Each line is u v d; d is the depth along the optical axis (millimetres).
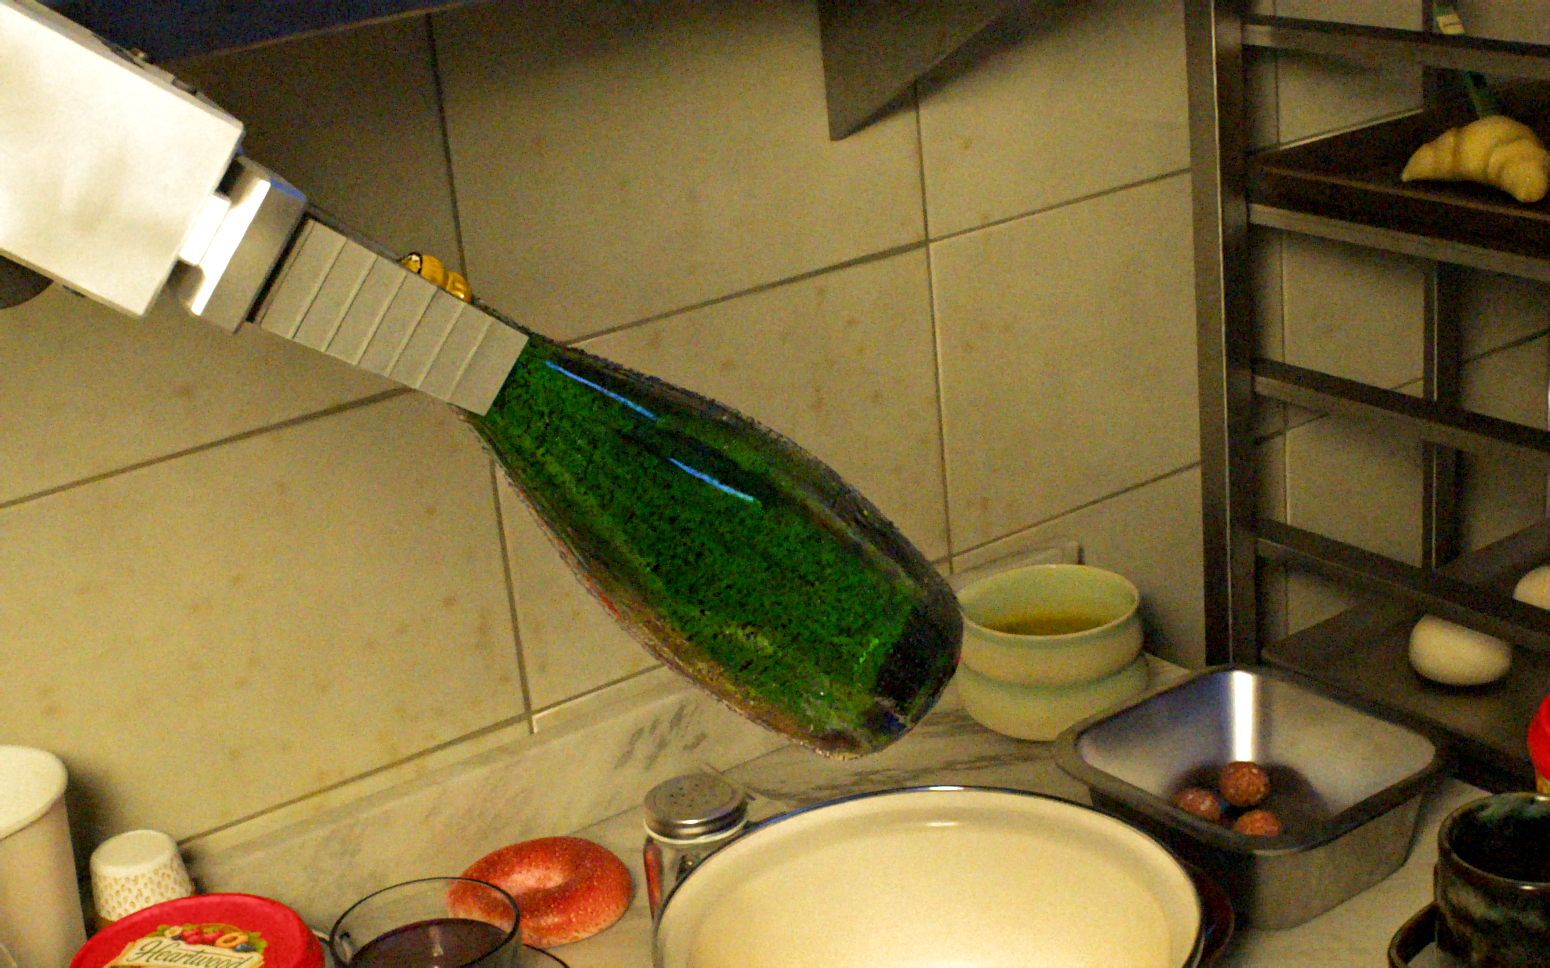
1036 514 1433
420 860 1200
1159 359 1463
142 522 1089
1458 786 1201
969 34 1140
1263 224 1344
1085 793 1240
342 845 1170
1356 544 1627
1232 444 1393
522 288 1179
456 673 1214
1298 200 1344
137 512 1086
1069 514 1451
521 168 1161
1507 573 1589
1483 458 1692
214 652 1128
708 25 1204
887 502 1359
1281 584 1589
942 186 1324
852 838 1040
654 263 1222
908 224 1316
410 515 1174
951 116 1315
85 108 471
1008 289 1373
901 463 1358
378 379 1144
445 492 1183
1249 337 1379
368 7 787
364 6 786
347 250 505
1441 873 947
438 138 1130
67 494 1063
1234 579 1425
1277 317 1519
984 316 1367
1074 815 1020
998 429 1396
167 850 1052
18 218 472
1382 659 1487
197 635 1121
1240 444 1397
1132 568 1496
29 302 1030
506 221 1164
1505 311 1664
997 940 1054
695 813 1078
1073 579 1351
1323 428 1574
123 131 476
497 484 1202
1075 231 1393
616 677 1275
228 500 1113
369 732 1192
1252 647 1452
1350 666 1482
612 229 1202
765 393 1287
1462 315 1635
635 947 1137
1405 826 1107
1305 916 1084
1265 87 1459
